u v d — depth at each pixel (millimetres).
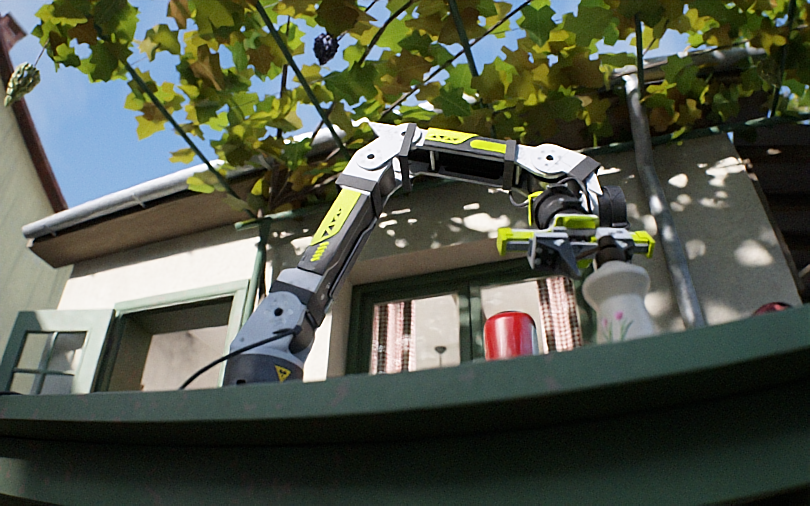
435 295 2627
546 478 366
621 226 669
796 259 2896
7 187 5739
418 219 2623
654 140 2258
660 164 2339
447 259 2569
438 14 1931
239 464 451
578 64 1997
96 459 504
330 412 378
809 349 290
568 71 2010
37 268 6072
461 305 2539
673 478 334
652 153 2258
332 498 408
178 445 486
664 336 329
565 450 373
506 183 759
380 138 768
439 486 389
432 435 412
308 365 2353
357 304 2694
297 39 2061
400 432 406
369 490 403
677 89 2121
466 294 2564
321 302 670
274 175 2648
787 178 2413
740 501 314
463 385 358
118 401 449
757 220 2014
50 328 2896
